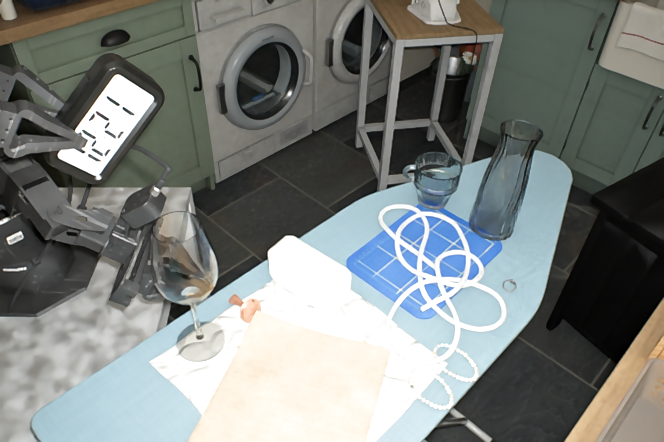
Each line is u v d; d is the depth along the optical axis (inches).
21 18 61.71
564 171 44.92
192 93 82.51
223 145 94.15
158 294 29.84
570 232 91.91
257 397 28.99
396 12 81.18
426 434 28.08
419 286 34.52
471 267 36.52
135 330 35.37
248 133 97.12
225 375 29.89
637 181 63.74
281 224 91.16
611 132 89.19
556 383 70.63
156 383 29.62
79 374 32.91
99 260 39.77
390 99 81.87
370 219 39.87
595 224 63.76
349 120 115.49
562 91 91.82
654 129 84.46
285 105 98.14
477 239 38.53
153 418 28.15
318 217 92.73
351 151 107.23
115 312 36.38
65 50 66.13
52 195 27.86
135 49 72.31
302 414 28.36
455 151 99.00
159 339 31.70
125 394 29.09
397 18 79.55
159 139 82.68
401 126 105.60
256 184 98.74
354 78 108.45
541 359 73.25
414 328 32.83
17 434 30.09
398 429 28.11
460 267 36.49
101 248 28.97
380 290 34.80
